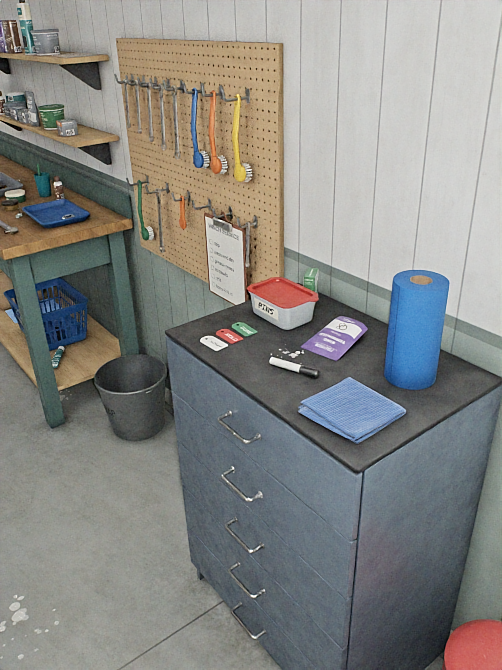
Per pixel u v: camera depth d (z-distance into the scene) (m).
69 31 2.487
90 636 1.830
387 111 1.322
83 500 2.343
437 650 1.709
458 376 1.302
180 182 2.105
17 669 1.742
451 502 1.361
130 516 2.262
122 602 1.933
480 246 1.242
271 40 1.543
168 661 1.751
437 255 1.338
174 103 1.907
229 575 1.712
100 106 2.475
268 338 1.478
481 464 1.385
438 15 1.151
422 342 1.206
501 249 1.205
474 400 1.234
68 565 2.069
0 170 3.426
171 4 1.845
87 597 1.953
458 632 1.406
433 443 1.193
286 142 1.623
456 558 1.518
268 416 1.243
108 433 2.710
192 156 1.988
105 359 2.894
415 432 1.140
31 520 2.259
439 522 1.362
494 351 1.296
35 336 2.531
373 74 1.320
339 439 1.129
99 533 2.193
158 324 2.706
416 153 1.296
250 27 1.591
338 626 1.289
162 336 2.713
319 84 1.458
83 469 2.502
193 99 1.811
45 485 2.424
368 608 1.303
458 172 1.228
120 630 1.845
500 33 1.067
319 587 1.302
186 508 1.821
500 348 1.282
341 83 1.402
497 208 1.183
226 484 1.525
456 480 1.331
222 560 1.718
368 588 1.264
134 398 2.509
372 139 1.381
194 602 1.925
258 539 1.476
